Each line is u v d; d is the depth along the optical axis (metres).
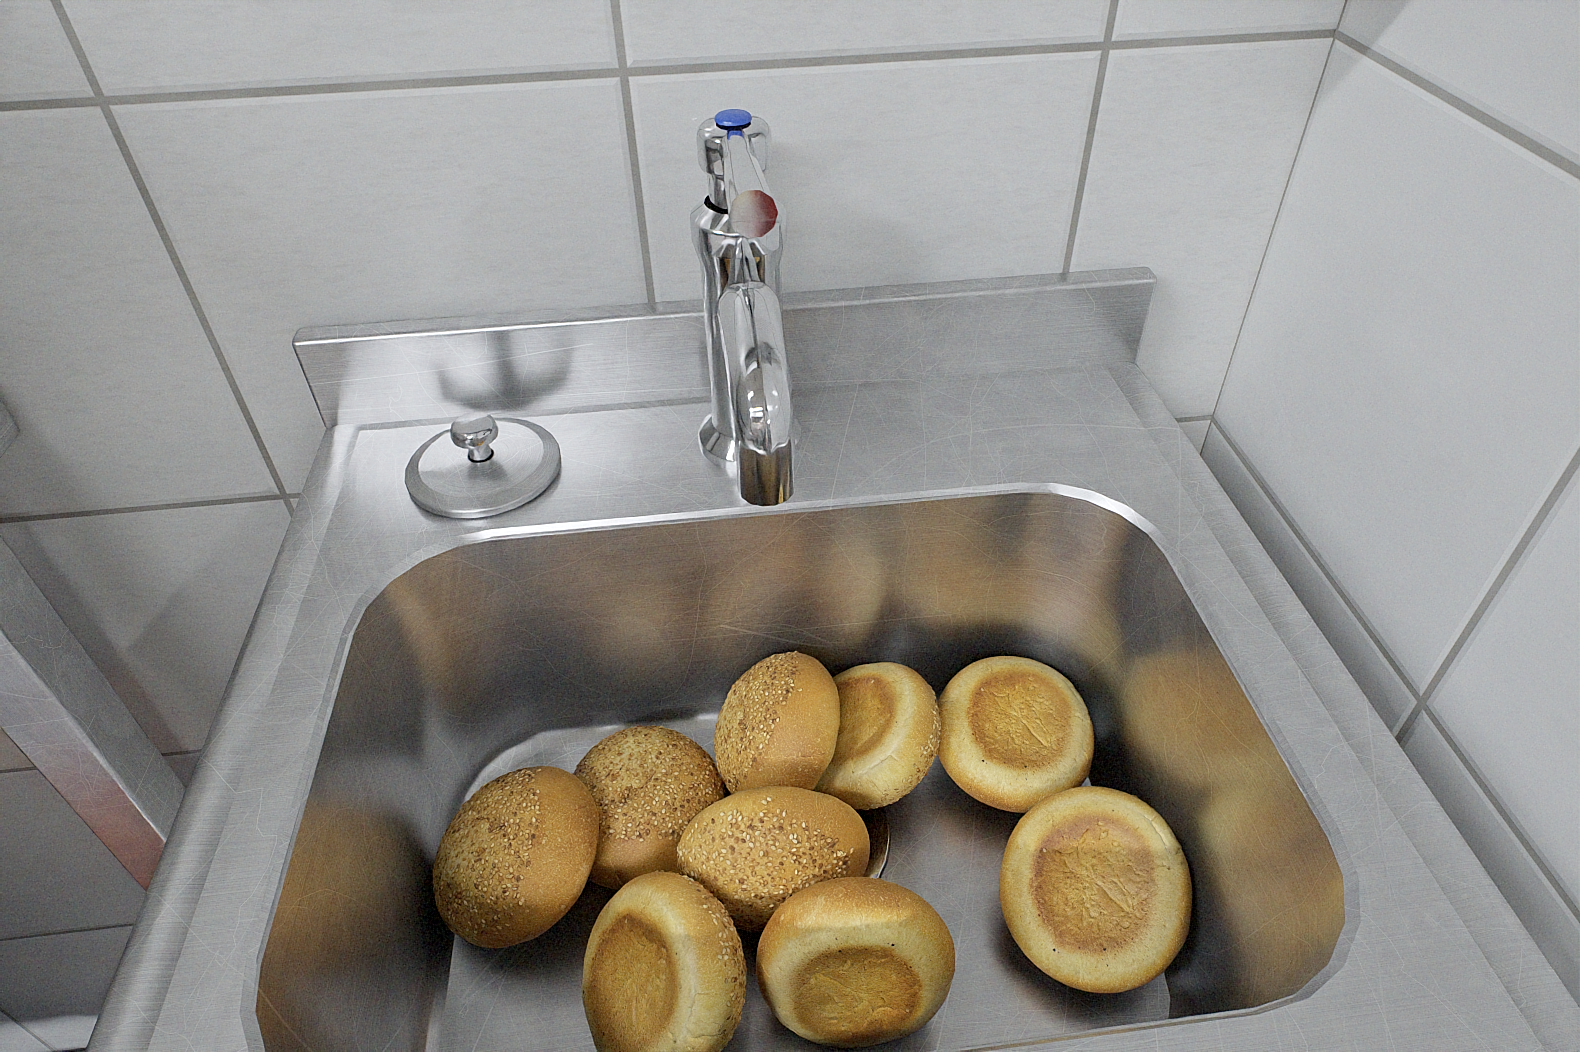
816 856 0.373
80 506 0.508
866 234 0.460
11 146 0.393
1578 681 0.332
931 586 0.462
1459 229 0.366
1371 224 0.413
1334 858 0.306
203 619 0.568
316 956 0.316
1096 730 0.470
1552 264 0.328
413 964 0.385
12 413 0.469
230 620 0.571
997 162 0.445
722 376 0.424
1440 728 0.399
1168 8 0.410
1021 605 0.473
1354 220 0.423
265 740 0.340
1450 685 0.391
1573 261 0.320
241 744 0.338
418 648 0.422
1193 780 0.387
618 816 0.418
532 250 0.447
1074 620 0.464
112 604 0.553
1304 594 0.484
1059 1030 0.382
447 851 0.401
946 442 0.458
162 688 0.601
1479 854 0.384
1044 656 0.485
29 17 0.365
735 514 0.427
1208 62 0.427
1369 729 0.334
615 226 0.444
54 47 0.372
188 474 0.503
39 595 0.491
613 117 0.413
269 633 0.375
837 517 0.433
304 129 0.402
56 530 0.516
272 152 0.406
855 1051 0.378
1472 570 0.375
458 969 0.404
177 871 0.303
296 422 0.491
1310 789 0.321
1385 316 0.409
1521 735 0.358
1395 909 0.289
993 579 0.464
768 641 0.471
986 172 0.448
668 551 0.433
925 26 0.404
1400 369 0.403
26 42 0.370
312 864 0.323
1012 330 0.483
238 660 0.366
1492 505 0.362
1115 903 0.382
